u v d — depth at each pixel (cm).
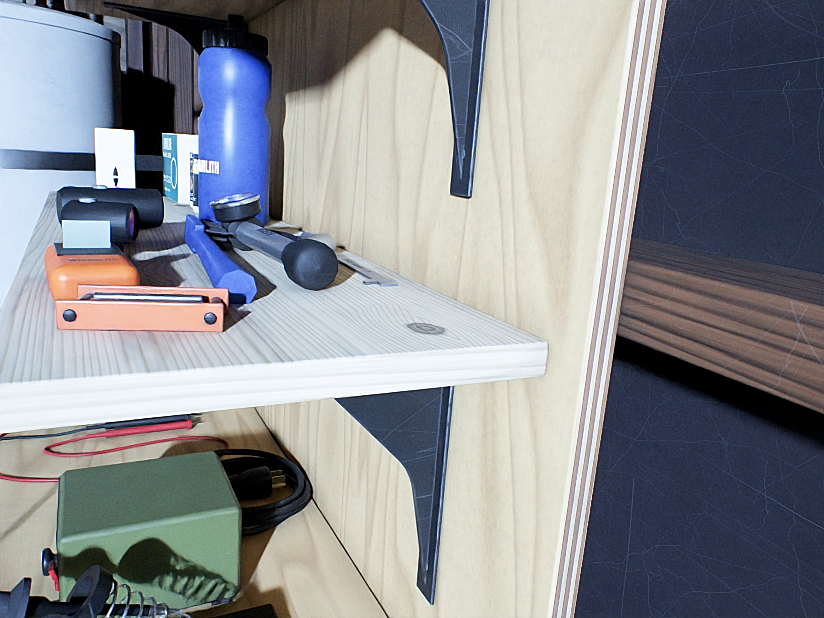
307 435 71.7
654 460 41.8
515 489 36.9
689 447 39.3
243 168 66.2
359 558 59.1
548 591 34.6
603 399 32.5
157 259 47.5
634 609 43.8
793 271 31.8
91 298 30.1
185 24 85.7
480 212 39.0
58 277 32.2
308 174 67.8
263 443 82.5
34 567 56.2
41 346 26.9
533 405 35.1
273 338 30.4
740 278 28.3
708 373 37.9
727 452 36.9
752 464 35.6
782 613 34.4
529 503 35.7
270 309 35.7
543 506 34.6
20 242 124.4
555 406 33.4
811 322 23.6
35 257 44.9
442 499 44.1
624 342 43.7
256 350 28.5
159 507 50.7
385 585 54.0
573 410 32.2
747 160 35.1
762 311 25.3
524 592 36.5
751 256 35.1
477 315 37.9
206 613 52.3
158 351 27.4
